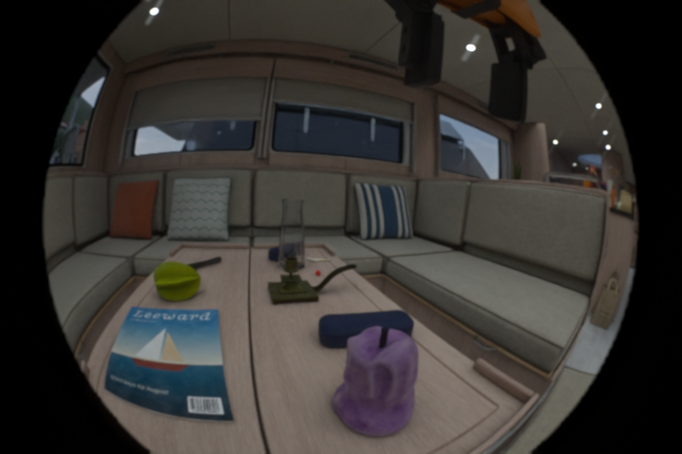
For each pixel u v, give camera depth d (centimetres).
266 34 128.6
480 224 124.9
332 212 169.6
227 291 50.8
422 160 206.6
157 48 96.4
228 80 141.8
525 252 93.0
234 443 13.1
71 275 35.1
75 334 16.6
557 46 50.3
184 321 33.6
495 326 56.3
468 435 13.9
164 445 6.7
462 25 94.2
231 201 146.1
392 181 183.8
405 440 15.7
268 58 144.1
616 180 116.8
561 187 77.3
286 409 20.5
